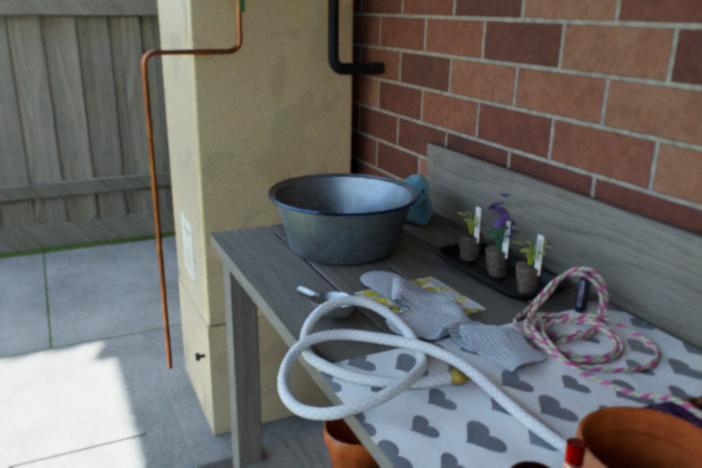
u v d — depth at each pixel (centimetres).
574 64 118.6
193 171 181.5
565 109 122.1
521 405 82.6
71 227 375.0
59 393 233.8
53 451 202.6
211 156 177.2
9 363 252.8
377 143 192.5
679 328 101.2
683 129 100.2
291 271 123.8
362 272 123.7
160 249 174.1
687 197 101.0
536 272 111.7
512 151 137.4
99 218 380.0
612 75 111.1
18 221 363.5
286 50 177.1
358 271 124.2
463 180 148.8
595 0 112.4
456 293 114.7
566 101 121.6
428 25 160.2
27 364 252.3
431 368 90.8
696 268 97.2
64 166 366.1
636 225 106.2
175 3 174.9
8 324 283.3
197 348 211.4
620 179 112.4
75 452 203.1
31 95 347.6
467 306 109.8
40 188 359.5
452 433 77.0
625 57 108.3
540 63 126.5
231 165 180.3
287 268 125.2
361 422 78.9
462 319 103.5
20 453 202.5
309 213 119.6
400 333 100.0
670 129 102.2
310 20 177.4
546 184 124.2
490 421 79.4
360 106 199.6
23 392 234.1
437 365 91.6
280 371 87.9
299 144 186.8
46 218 370.3
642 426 62.6
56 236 373.0
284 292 114.7
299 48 178.4
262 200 187.2
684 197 101.5
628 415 62.5
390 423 78.7
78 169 368.5
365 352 95.1
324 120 187.9
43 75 347.2
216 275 188.2
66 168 366.8
